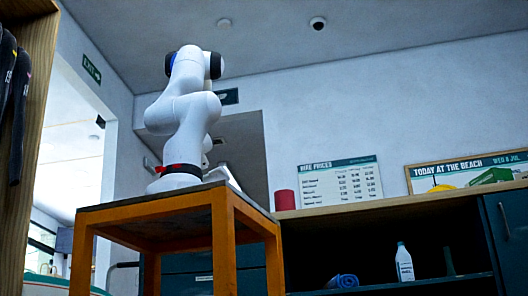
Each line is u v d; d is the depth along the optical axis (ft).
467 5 11.917
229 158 17.099
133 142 15.201
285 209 6.189
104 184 13.519
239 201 4.007
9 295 5.599
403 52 13.569
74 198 24.140
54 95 15.821
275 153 13.434
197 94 4.986
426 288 5.493
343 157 12.764
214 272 3.554
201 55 5.596
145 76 14.898
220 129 15.251
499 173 5.554
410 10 12.168
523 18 12.262
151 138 15.781
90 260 4.266
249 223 4.282
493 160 11.373
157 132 5.173
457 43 13.149
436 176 11.679
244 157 17.031
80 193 23.523
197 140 4.880
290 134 13.549
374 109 13.086
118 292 12.572
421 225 6.415
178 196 3.995
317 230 6.478
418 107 12.702
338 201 12.237
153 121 5.115
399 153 12.319
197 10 12.330
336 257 7.352
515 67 12.282
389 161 12.312
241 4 12.125
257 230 4.471
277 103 14.115
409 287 5.365
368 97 13.301
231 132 15.423
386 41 13.312
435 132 12.248
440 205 5.704
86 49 13.047
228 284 3.462
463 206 5.766
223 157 17.027
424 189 11.637
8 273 5.740
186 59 5.452
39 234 28.883
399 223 6.299
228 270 3.509
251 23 12.754
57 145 18.996
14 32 7.722
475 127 11.951
